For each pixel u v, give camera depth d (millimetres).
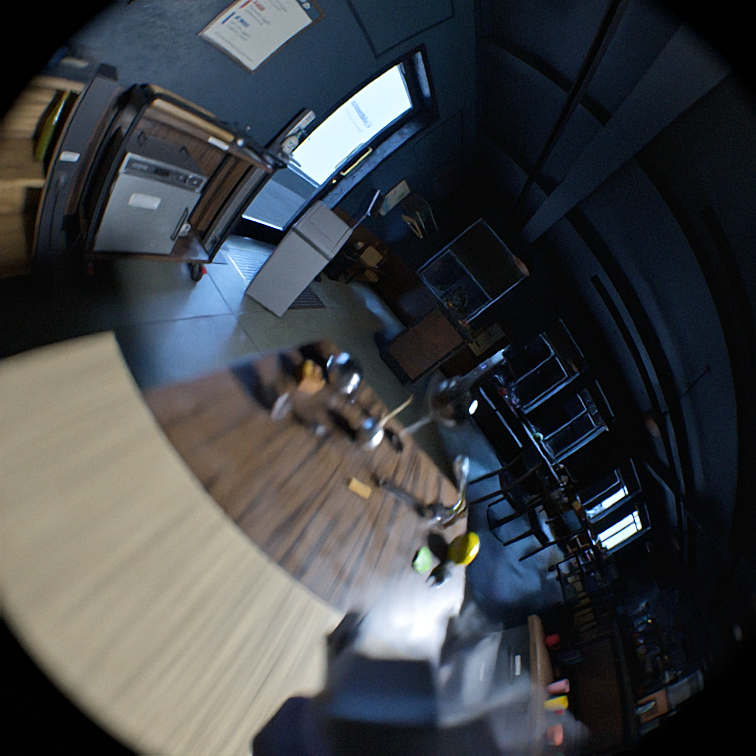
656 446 3675
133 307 870
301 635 166
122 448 156
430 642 257
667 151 688
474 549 422
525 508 2203
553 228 3183
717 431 1501
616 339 3518
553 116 1398
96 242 578
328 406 477
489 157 3065
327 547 281
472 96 1757
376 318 3926
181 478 192
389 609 267
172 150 708
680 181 764
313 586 227
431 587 349
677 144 565
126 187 531
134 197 598
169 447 200
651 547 3749
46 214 263
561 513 2013
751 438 863
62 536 65
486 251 4435
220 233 1674
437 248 4599
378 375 2667
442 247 4571
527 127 1832
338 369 495
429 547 422
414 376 2940
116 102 309
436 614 309
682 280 1361
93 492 111
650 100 411
